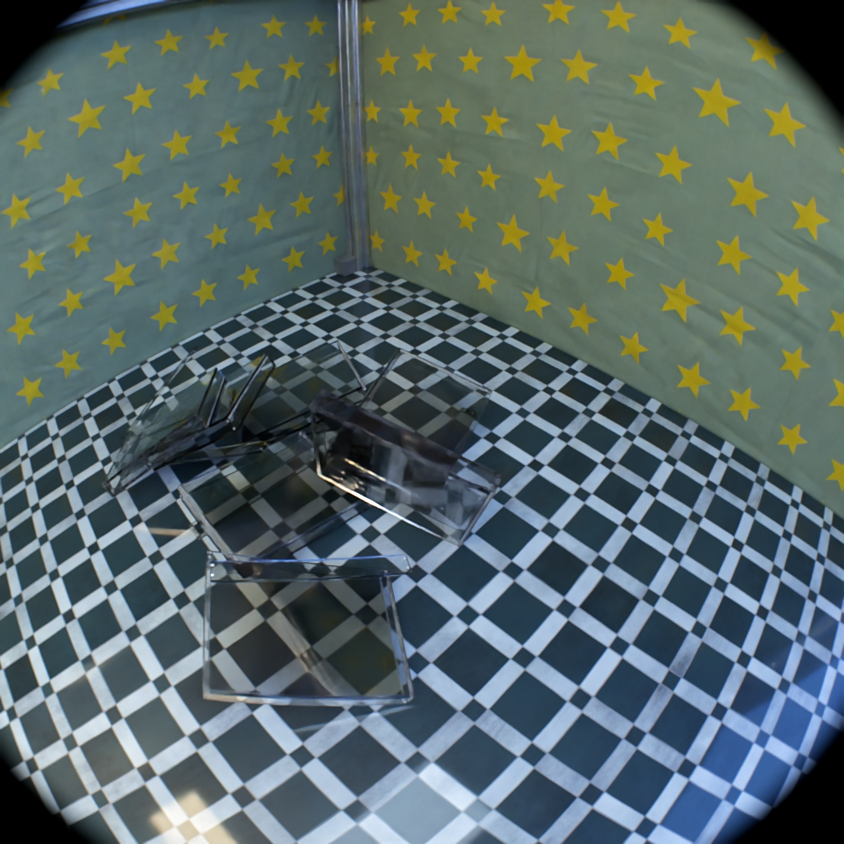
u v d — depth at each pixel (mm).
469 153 735
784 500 545
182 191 709
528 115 615
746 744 305
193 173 704
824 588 424
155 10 452
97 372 752
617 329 713
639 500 567
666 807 278
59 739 308
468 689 401
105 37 426
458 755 350
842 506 498
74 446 647
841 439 471
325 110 816
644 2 369
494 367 782
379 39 701
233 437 663
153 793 292
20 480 585
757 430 589
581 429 669
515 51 555
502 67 588
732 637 406
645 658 407
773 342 513
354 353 816
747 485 573
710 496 564
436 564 511
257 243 886
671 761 315
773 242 447
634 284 650
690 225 531
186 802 292
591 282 706
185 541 526
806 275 429
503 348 825
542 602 470
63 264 606
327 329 878
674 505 557
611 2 401
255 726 366
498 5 514
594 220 643
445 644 439
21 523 522
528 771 333
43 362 653
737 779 278
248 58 635
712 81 383
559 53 511
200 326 885
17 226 504
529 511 562
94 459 626
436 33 619
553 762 337
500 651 430
